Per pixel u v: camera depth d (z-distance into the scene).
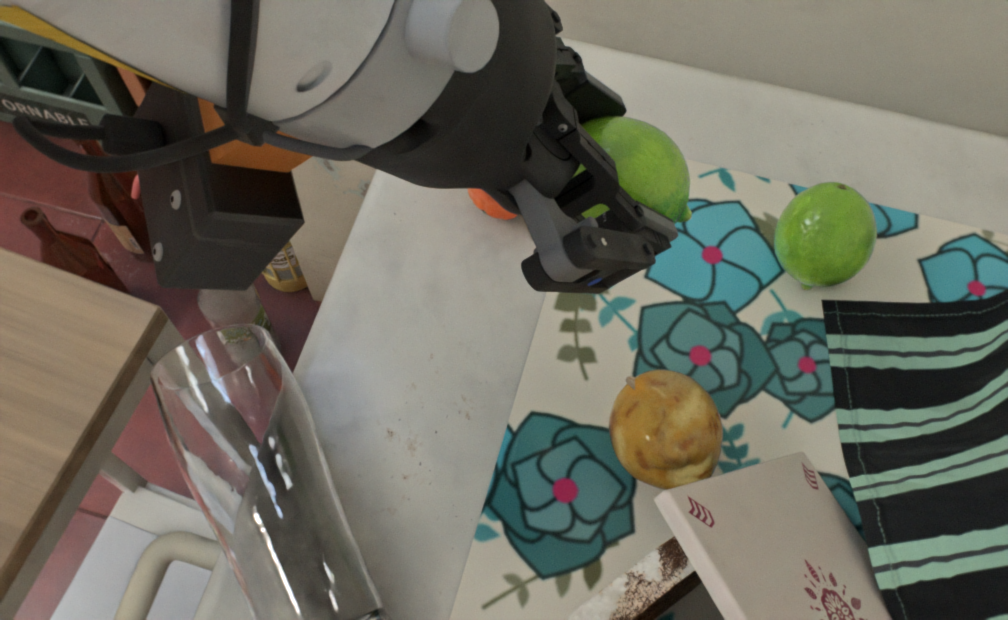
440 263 0.567
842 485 0.509
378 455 0.516
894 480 0.484
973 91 0.685
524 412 0.525
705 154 0.601
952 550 0.458
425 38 0.231
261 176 0.297
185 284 0.311
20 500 0.482
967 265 0.566
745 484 0.442
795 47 0.696
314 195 1.106
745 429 0.522
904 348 0.542
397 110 0.251
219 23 0.203
